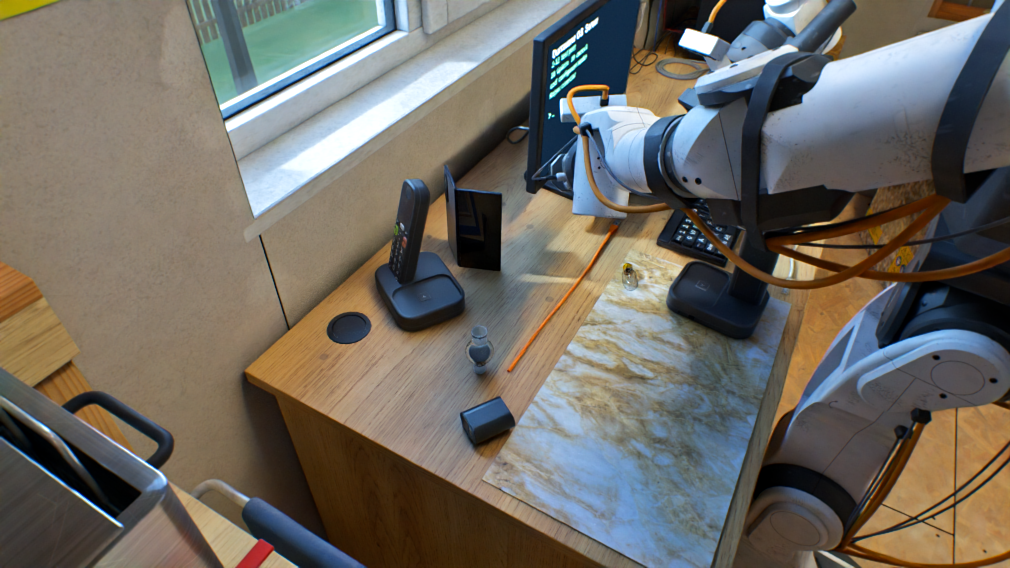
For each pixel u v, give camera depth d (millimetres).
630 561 700
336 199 961
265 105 954
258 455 1008
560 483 766
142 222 681
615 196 716
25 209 571
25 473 329
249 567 381
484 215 983
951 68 348
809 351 1939
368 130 1004
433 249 1097
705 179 499
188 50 659
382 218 1090
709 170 493
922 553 1474
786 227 468
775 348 939
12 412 324
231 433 931
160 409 794
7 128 536
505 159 1323
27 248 584
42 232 591
